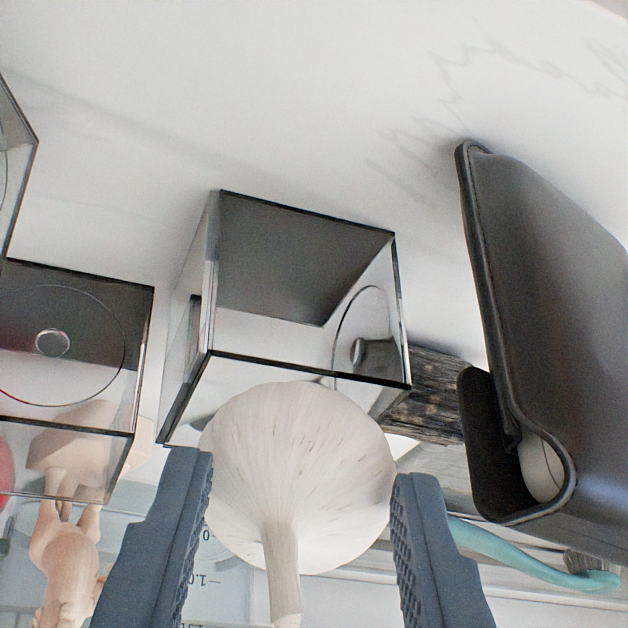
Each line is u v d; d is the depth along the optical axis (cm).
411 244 31.7
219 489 19.9
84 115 25.6
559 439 19.2
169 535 15.8
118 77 24.4
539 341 21.2
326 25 23.0
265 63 24.1
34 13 22.4
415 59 24.1
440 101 25.5
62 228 30.3
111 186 28.4
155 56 23.7
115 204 29.2
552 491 20.1
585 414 20.1
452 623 14.4
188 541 15.8
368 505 20.0
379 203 29.6
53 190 28.5
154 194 28.8
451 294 34.8
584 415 20.1
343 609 72.0
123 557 15.0
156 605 14.0
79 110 25.4
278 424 19.6
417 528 17.3
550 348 21.1
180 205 29.4
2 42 23.2
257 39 23.3
